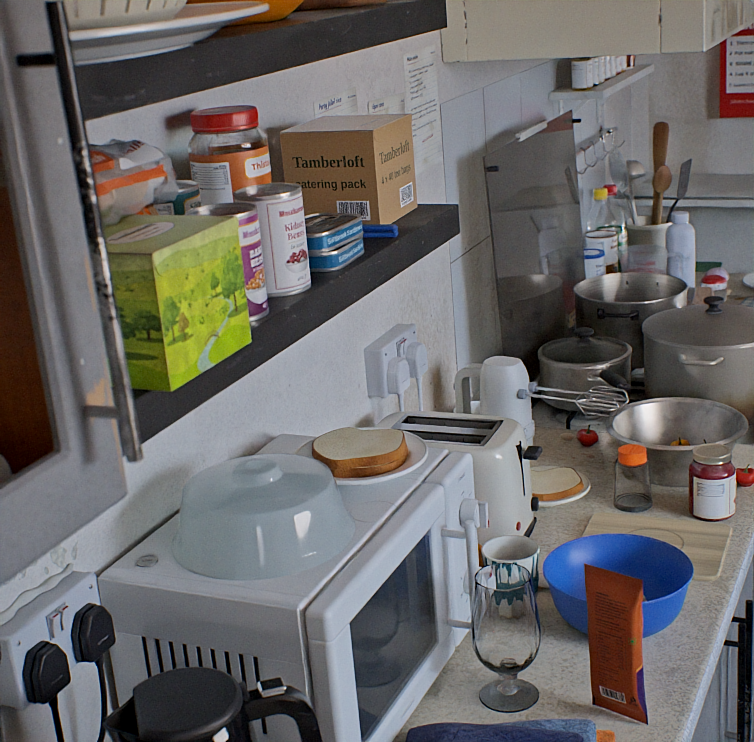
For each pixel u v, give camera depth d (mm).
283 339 1299
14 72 790
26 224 814
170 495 1559
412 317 2230
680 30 2092
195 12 1226
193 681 1221
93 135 1376
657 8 2095
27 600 1315
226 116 1457
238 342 1177
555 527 2009
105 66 1001
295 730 1366
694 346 2283
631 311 2632
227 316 1156
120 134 1420
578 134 3121
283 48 1261
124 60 1024
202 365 1123
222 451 1666
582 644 1677
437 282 2328
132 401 859
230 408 1678
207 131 1466
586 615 1633
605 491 2121
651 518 1994
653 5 2096
